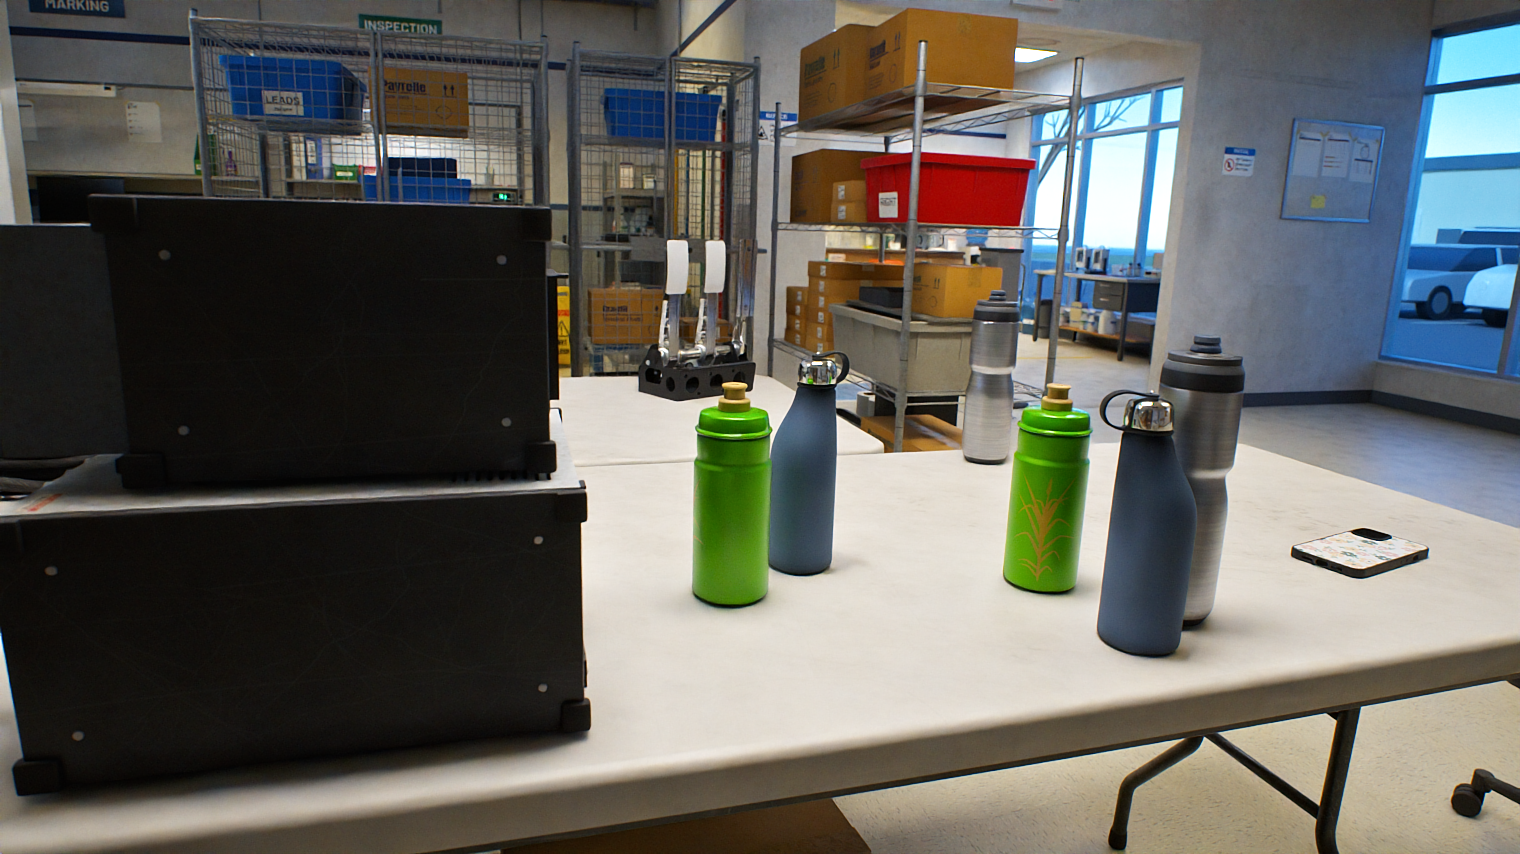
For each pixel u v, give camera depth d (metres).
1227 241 5.676
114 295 0.506
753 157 3.468
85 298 0.510
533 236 0.556
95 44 6.065
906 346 2.540
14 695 0.501
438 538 0.552
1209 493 0.777
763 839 1.124
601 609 0.810
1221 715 0.714
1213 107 5.435
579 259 3.341
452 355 0.562
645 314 3.538
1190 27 5.271
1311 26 5.516
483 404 0.574
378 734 0.567
